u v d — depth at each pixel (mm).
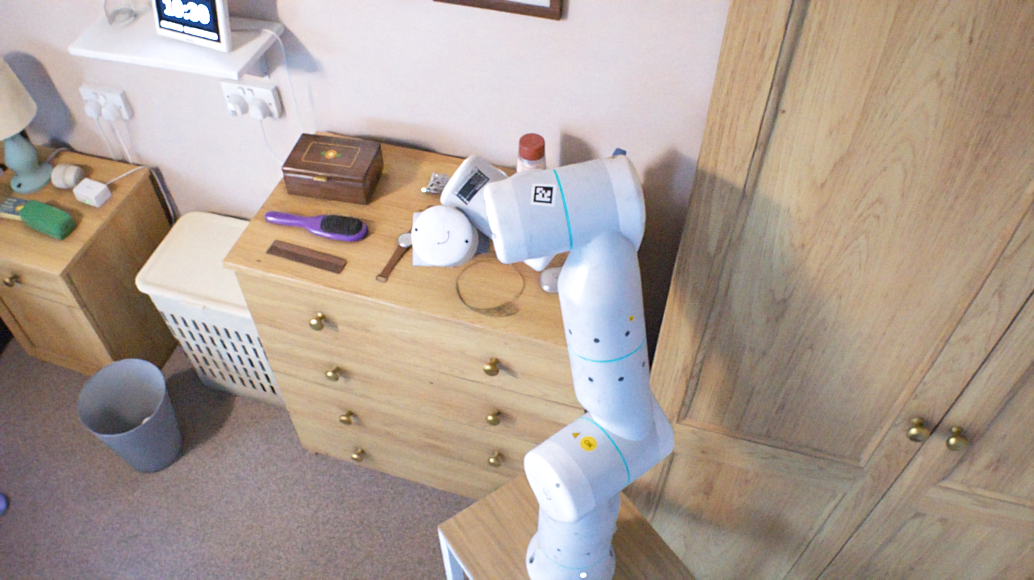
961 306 998
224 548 2137
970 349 1042
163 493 2241
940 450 1218
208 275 2114
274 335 1840
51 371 2515
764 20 801
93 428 2142
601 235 947
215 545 2142
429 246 1299
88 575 2073
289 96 1911
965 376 1082
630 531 1477
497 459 1905
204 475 2281
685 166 1714
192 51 1683
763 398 1270
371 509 2218
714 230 1033
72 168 2144
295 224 1715
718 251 1058
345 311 1674
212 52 1678
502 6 1538
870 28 777
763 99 870
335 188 1745
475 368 1683
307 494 2246
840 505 1419
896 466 1283
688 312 1163
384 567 2109
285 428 2386
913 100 819
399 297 1596
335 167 1730
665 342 1228
